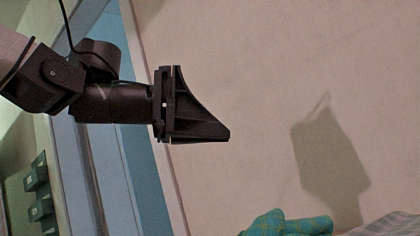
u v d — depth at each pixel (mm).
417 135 641
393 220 572
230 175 998
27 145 2420
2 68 446
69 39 516
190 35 1104
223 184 1019
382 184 691
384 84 682
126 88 528
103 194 2027
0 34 452
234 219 992
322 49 778
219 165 1029
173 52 1169
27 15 2357
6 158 2897
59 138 2021
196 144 1100
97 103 516
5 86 479
